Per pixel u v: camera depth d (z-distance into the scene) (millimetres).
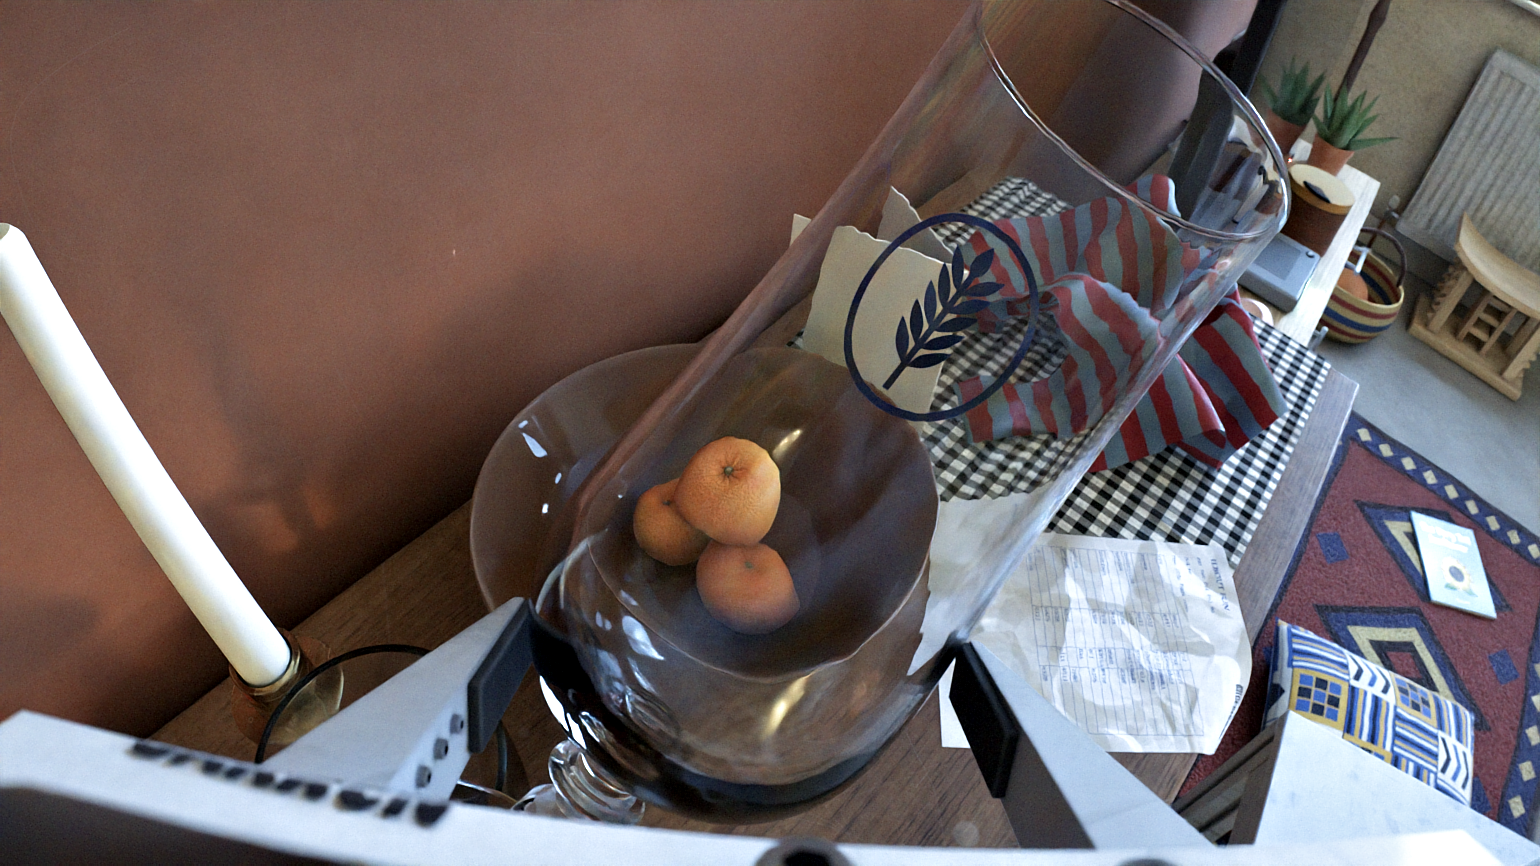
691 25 476
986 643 496
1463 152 2039
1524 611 1533
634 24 443
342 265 384
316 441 428
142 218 291
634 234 546
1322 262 1393
